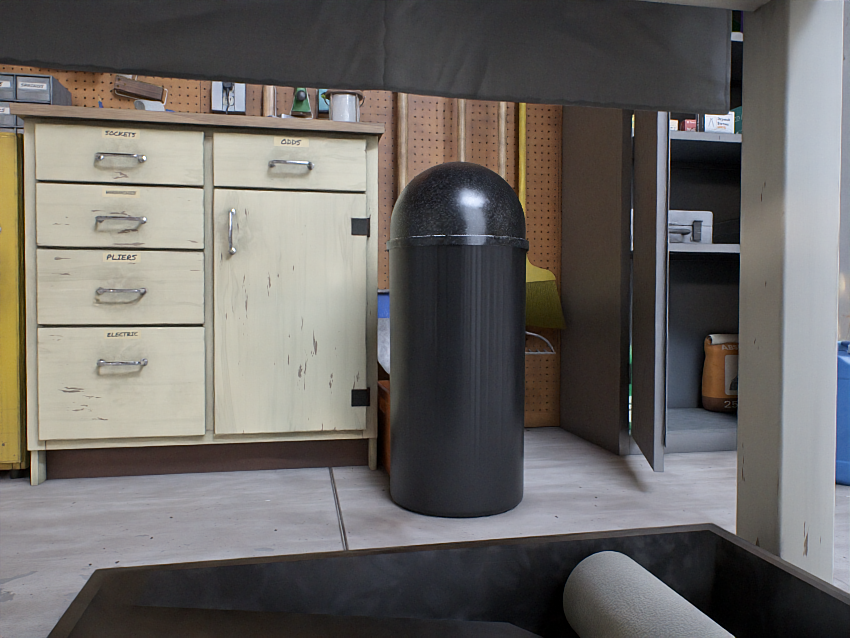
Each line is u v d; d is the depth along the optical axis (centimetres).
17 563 109.6
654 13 48.4
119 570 37.0
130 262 155.6
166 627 34.0
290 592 38.0
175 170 157.0
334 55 44.1
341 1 44.0
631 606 34.7
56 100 185.3
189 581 37.1
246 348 161.1
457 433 131.7
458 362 131.3
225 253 159.6
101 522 130.2
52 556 112.7
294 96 212.4
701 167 237.0
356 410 166.6
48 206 151.9
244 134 159.8
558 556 41.9
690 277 239.0
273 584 37.9
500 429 134.3
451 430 131.8
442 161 222.2
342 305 165.3
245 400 161.3
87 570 106.8
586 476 165.8
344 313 165.4
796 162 42.1
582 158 212.4
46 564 109.2
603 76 47.8
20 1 40.6
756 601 39.2
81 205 153.2
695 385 240.4
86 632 31.2
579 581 39.4
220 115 156.1
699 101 49.3
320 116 214.2
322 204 163.7
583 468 173.9
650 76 48.5
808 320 42.6
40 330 152.2
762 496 44.0
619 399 188.3
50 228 152.1
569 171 222.6
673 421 212.2
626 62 48.1
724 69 49.6
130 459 165.1
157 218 156.5
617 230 189.2
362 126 162.5
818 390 42.8
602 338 198.7
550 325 226.6
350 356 166.0
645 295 161.7
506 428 135.3
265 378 162.1
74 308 153.5
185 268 157.9
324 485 157.0
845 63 199.7
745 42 45.6
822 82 42.3
